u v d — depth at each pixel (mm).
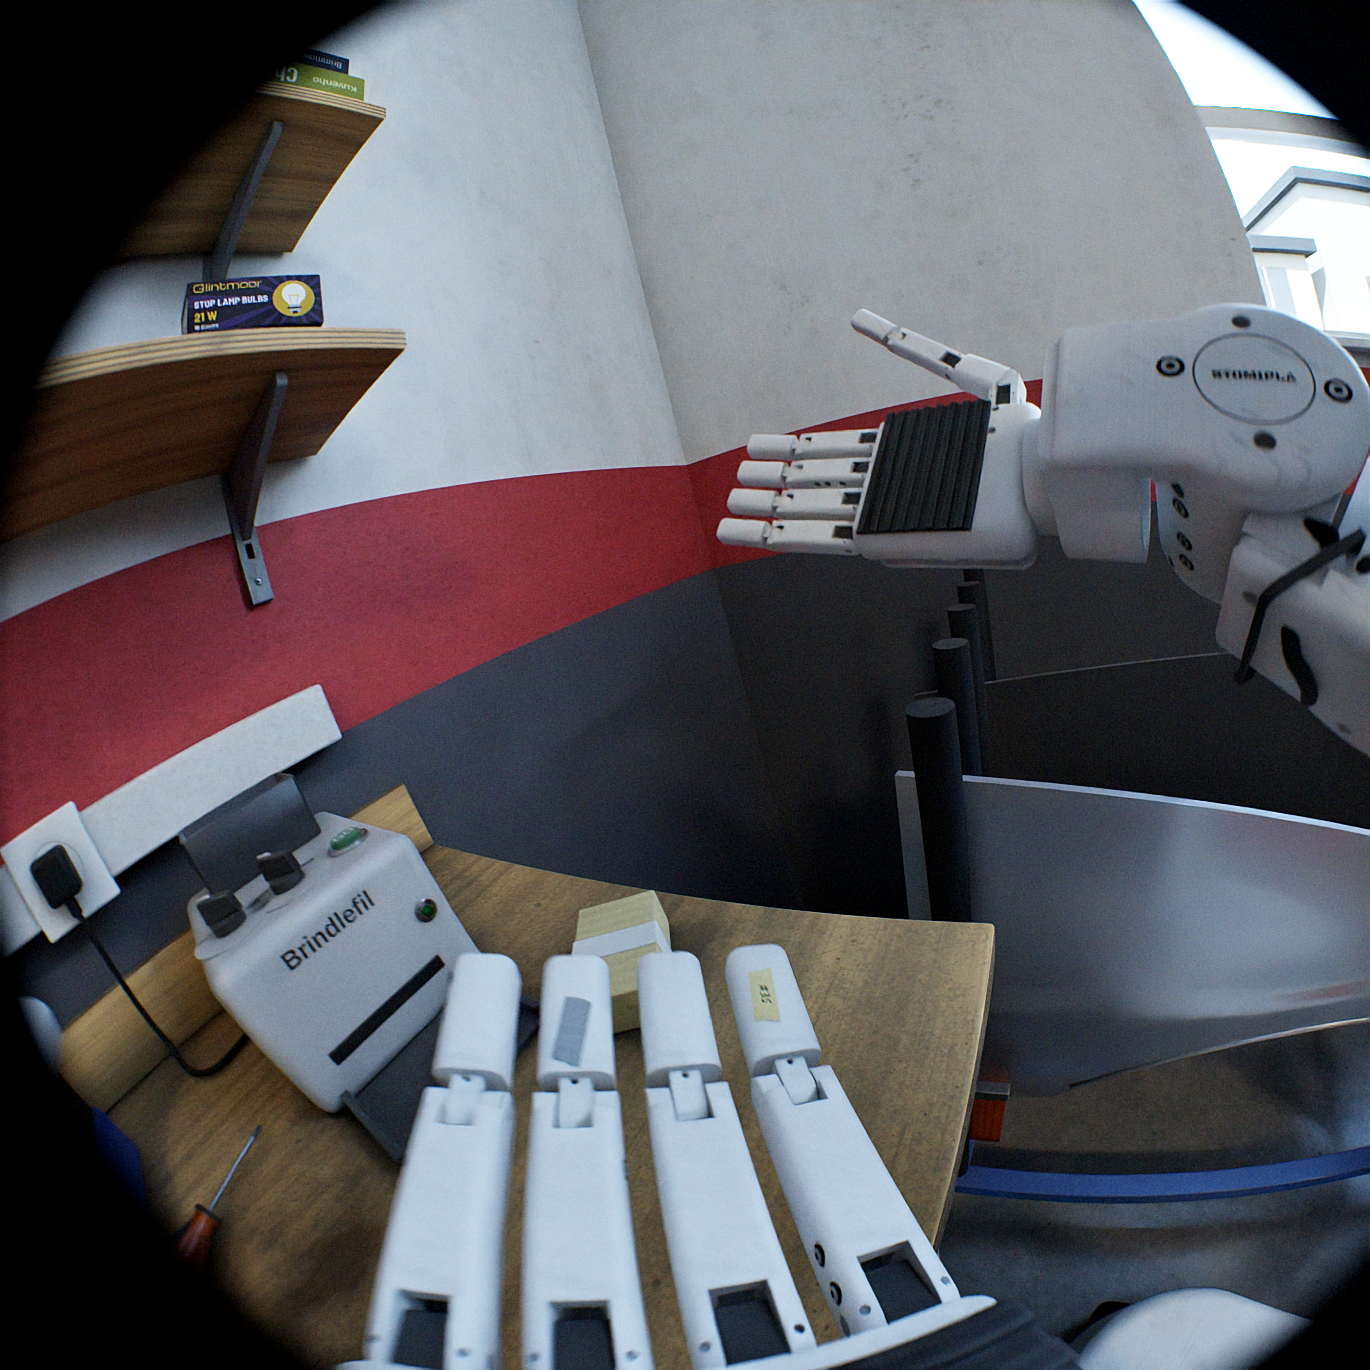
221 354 172
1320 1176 336
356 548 467
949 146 594
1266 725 489
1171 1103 697
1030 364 744
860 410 896
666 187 795
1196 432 113
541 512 722
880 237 729
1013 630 959
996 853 402
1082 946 392
